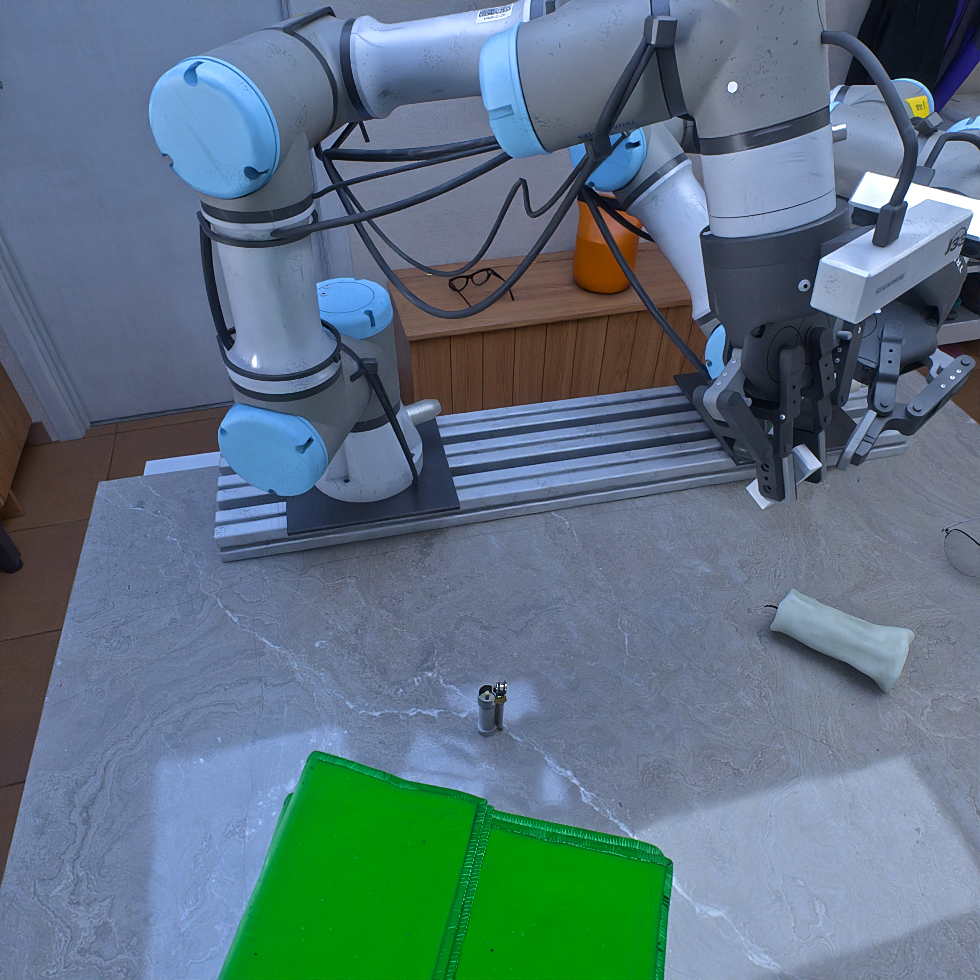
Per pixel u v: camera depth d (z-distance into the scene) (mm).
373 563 742
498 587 721
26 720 1557
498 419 868
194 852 530
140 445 2255
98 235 1945
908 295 460
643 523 789
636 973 422
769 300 356
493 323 1939
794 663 658
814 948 487
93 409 2301
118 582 720
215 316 533
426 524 769
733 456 804
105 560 741
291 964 421
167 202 1936
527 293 2064
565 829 489
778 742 600
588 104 339
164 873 519
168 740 596
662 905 451
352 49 449
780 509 807
